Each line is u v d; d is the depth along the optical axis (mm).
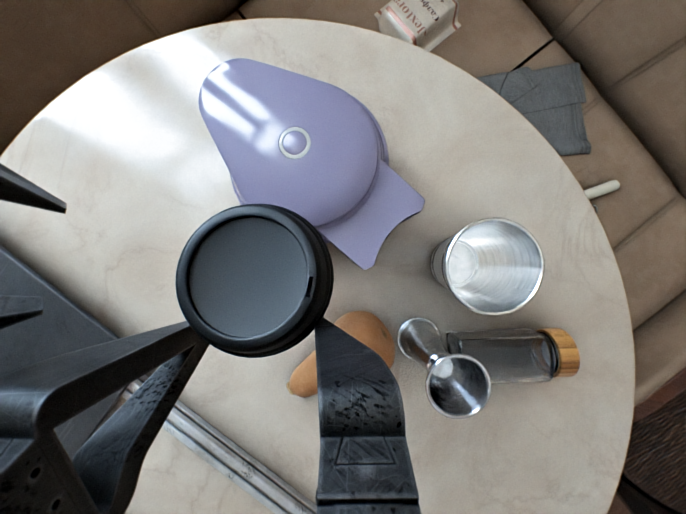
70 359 84
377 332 262
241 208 118
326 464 60
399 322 315
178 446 322
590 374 310
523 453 313
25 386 69
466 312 313
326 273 121
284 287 113
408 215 237
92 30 498
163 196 321
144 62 320
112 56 548
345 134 218
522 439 313
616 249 590
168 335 108
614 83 578
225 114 226
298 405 319
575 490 312
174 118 320
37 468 66
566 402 311
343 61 314
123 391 300
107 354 89
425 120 313
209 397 321
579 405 311
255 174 223
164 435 323
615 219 584
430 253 314
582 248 310
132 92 321
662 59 502
